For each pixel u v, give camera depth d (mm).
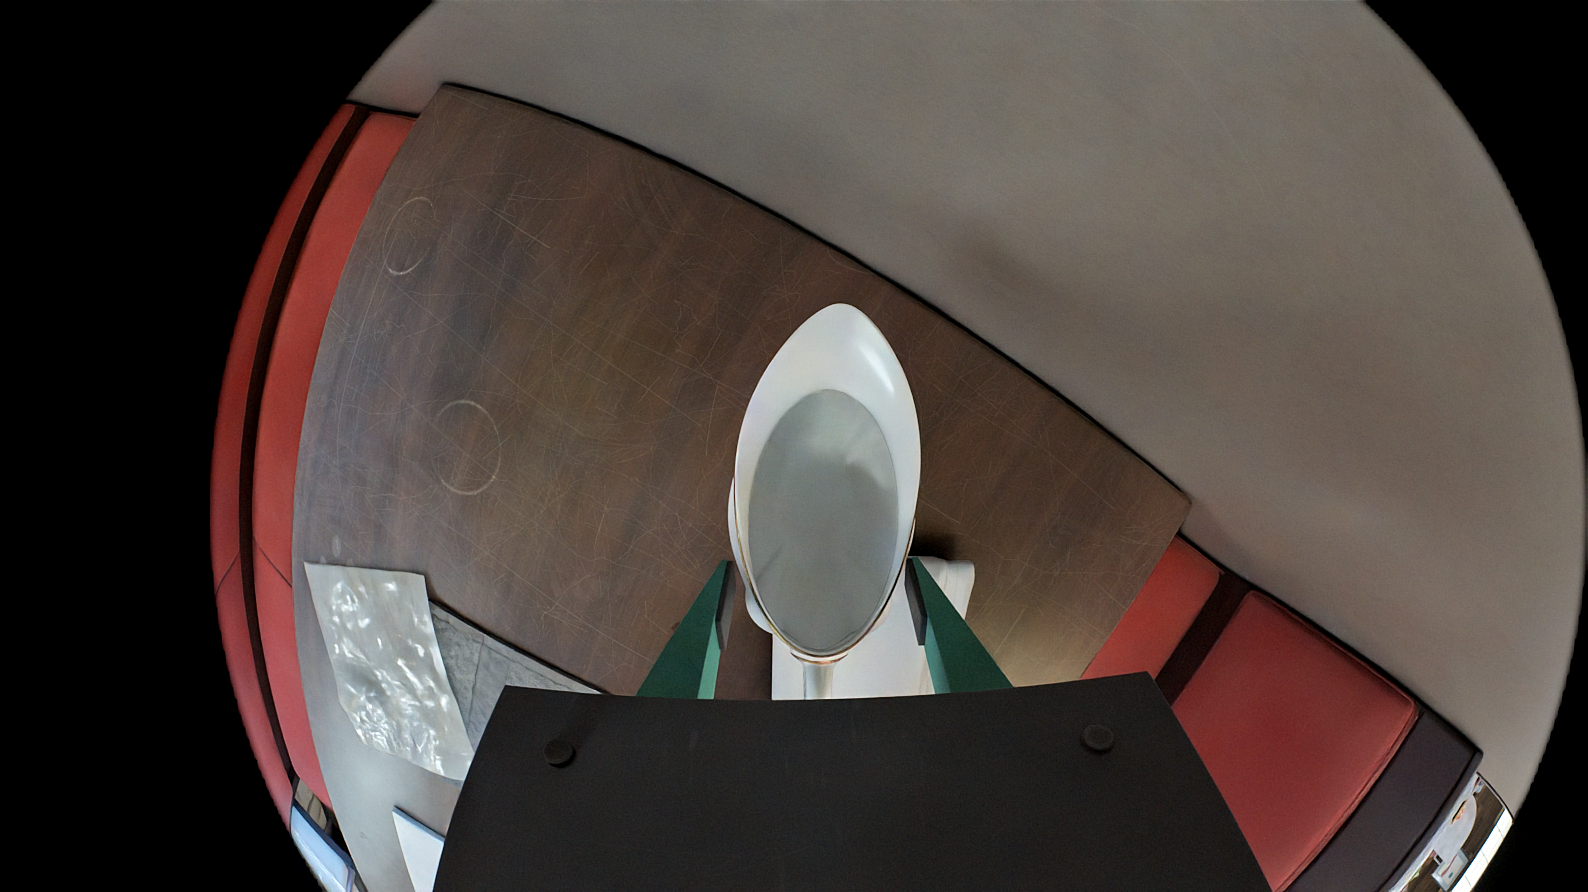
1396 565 185
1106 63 64
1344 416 121
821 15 84
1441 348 62
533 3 87
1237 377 156
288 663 493
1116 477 416
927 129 122
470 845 59
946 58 85
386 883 377
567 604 347
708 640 149
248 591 409
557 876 61
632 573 352
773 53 109
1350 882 410
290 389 402
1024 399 379
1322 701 580
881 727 97
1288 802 550
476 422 294
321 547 272
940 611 168
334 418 252
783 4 83
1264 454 206
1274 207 72
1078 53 65
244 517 382
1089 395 336
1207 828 75
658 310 306
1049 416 387
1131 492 424
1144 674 110
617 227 283
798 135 166
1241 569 744
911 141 133
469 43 121
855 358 158
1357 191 51
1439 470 95
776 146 188
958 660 148
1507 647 115
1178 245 108
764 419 159
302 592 271
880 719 98
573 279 286
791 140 174
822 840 75
